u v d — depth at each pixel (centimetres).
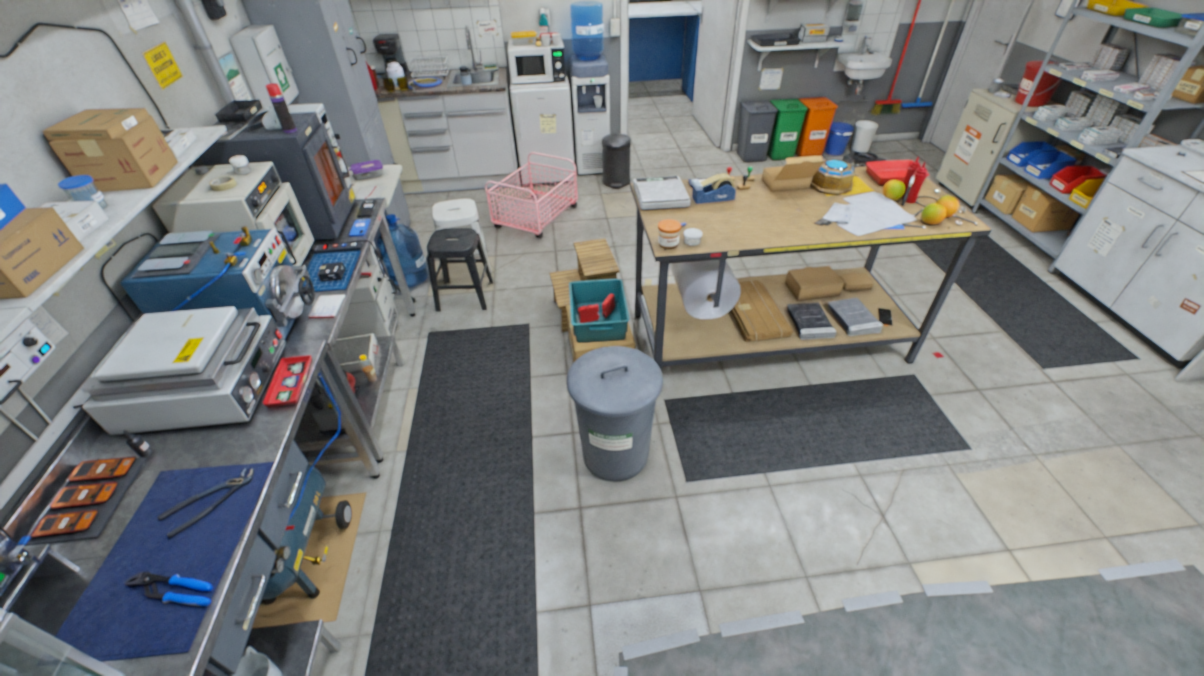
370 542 241.0
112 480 164.7
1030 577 225.3
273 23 305.5
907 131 561.7
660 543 238.7
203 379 168.7
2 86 160.4
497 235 434.8
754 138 513.5
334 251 264.3
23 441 156.5
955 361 320.7
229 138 236.4
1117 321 345.2
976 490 256.2
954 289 373.0
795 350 301.1
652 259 405.9
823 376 313.1
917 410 292.7
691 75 648.5
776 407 295.6
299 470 184.0
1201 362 296.3
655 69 678.7
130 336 179.1
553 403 300.6
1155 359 319.5
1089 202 354.4
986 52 478.7
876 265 395.9
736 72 500.7
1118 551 233.1
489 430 286.6
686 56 662.2
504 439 282.0
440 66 467.8
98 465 166.7
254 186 222.0
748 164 526.9
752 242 251.5
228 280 194.2
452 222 364.3
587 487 260.4
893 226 259.8
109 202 176.9
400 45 453.6
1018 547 235.0
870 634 209.7
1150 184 312.3
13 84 163.8
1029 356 322.9
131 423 174.5
